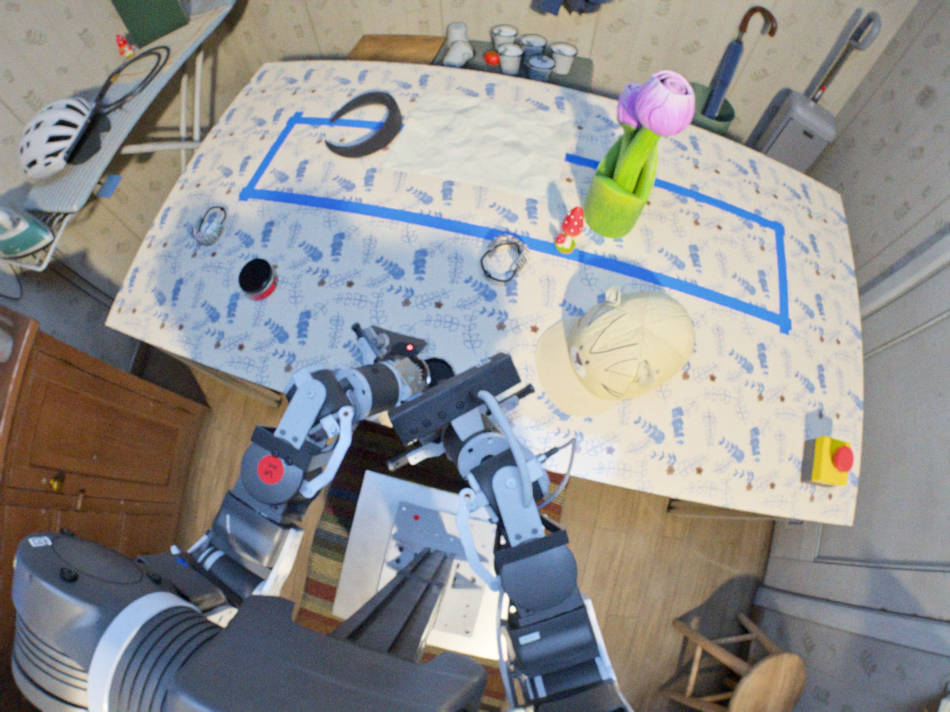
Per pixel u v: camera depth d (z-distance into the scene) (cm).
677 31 107.5
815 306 64.2
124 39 75.3
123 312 64.4
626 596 120.6
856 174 100.5
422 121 74.6
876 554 72.0
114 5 64.0
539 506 39.2
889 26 64.7
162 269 66.7
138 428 98.8
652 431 58.4
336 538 125.6
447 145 72.7
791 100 101.8
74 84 72.7
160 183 129.9
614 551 125.1
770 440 57.6
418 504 84.4
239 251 67.2
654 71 127.1
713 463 56.9
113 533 87.3
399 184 70.3
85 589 13.3
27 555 12.3
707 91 123.5
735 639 97.9
